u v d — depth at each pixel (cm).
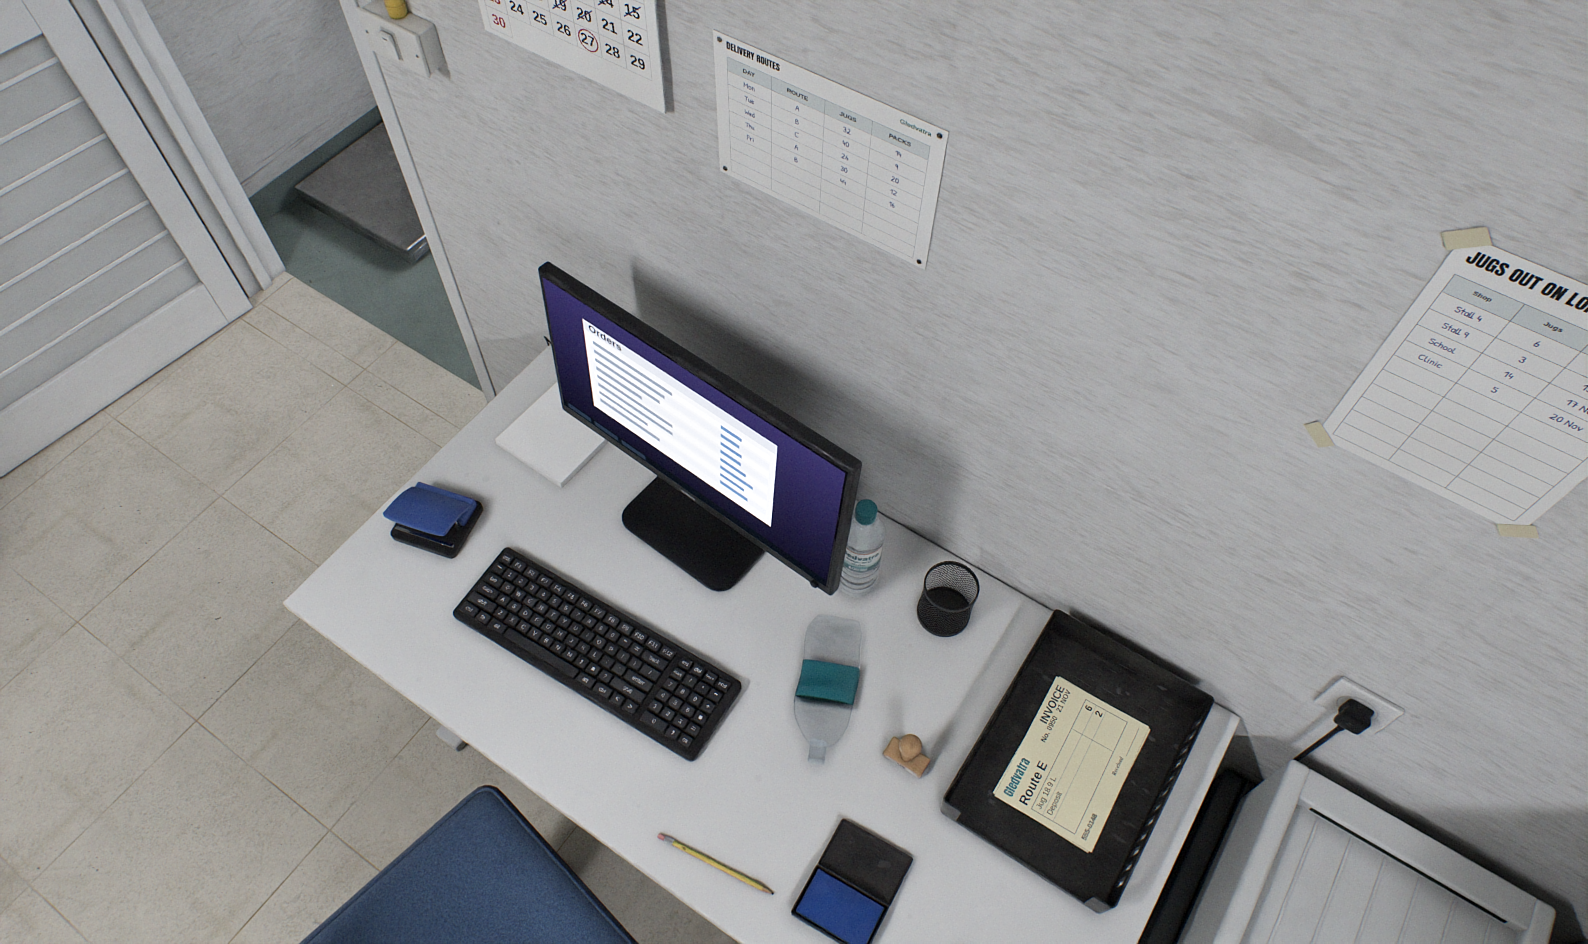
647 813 150.0
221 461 266.0
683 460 158.5
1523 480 101.6
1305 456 115.9
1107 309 117.2
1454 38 78.1
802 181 130.5
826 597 169.1
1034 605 169.1
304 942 164.8
